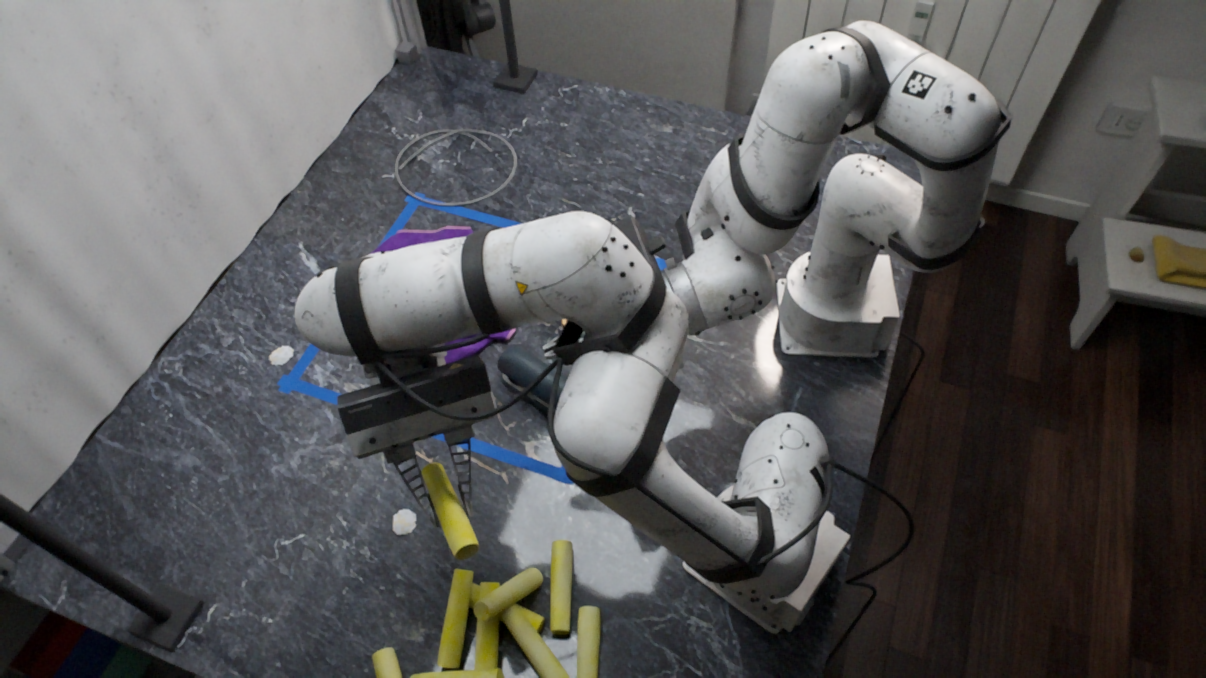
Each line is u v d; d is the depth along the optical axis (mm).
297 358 1152
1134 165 1811
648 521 634
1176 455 1796
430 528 1003
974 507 1744
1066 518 1724
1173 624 1596
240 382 1133
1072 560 1673
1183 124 1658
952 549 1694
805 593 868
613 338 615
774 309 1173
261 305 1208
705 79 2115
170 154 1088
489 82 1480
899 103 729
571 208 1298
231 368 1146
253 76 1188
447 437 773
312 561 985
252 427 1092
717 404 1088
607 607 942
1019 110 1885
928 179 758
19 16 854
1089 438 1826
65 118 933
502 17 1369
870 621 1618
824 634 917
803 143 731
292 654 924
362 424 681
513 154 1366
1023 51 1776
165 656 927
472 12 1816
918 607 1630
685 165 1344
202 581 975
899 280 1195
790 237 809
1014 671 1557
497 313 648
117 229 1040
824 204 972
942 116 709
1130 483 1763
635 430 601
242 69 1164
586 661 887
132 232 1064
